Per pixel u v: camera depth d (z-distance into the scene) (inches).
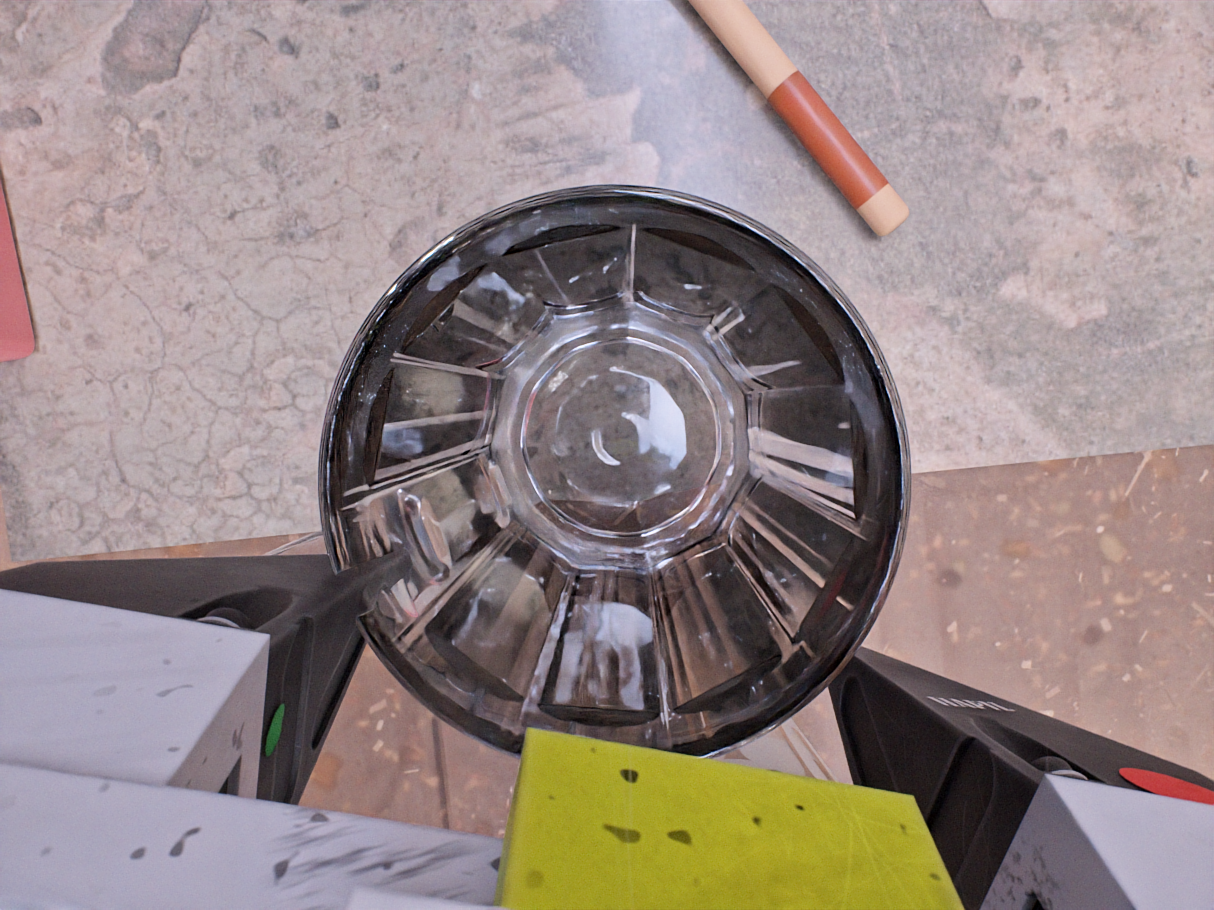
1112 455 10.67
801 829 2.19
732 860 2.05
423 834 2.42
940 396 10.63
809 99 9.95
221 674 2.91
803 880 2.04
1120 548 10.74
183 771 2.56
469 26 10.44
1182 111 10.38
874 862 2.14
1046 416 10.63
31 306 10.74
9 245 10.46
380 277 10.65
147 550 10.95
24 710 2.59
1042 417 10.63
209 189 10.61
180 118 10.56
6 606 3.01
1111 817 3.22
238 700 2.94
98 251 10.68
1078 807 3.23
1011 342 10.58
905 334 10.59
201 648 3.01
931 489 10.73
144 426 10.81
